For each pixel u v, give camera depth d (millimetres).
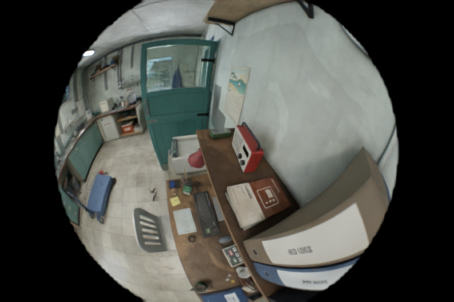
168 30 1041
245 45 479
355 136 142
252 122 611
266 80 434
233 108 797
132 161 1791
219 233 651
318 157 277
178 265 724
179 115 1322
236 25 464
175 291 341
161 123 1277
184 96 1189
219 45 828
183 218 702
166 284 400
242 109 686
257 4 152
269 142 506
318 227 62
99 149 1686
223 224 724
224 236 631
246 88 599
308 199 312
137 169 1690
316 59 178
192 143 1163
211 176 418
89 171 1112
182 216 713
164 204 1368
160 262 672
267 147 524
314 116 269
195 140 1210
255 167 443
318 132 267
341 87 145
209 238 620
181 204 789
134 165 1735
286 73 320
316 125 269
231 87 769
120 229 769
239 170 462
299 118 329
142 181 1543
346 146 176
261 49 383
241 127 503
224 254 533
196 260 464
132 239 758
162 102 1112
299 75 271
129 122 2272
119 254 425
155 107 1109
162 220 860
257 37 364
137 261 517
